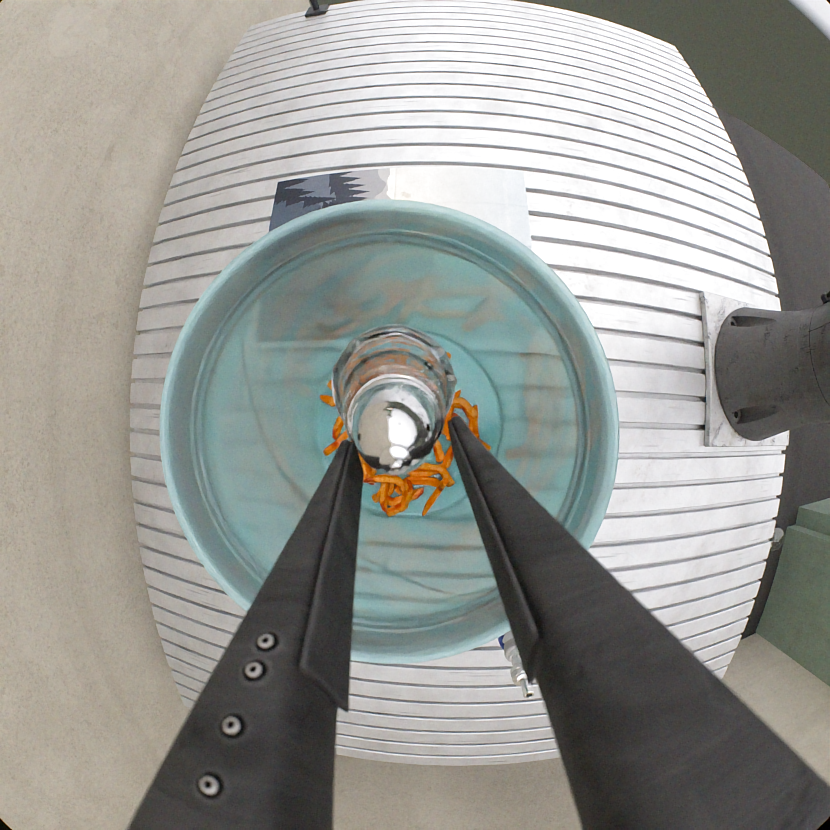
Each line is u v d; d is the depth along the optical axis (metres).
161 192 0.599
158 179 0.574
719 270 0.438
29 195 0.251
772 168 1.209
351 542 0.076
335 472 0.087
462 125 0.472
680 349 0.447
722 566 0.436
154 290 0.510
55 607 0.337
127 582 0.554
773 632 1.069
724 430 0.426
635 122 0.446
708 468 0.442
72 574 0.403
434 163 0.480
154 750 0.424
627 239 0.453
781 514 1.241
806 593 0.915
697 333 0.444
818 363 0.229
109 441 0.553
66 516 0.418
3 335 0.276
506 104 0.465
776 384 0.313
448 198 0.473
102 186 0.417
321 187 0.487
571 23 0.449
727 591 0.437
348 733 0.484
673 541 0.446
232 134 0.503
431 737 0.473
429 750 0.473
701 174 0.436
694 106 0.433
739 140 1.234
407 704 0.476
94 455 0.508
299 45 0.497
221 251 0.501
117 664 0.445
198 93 0.580
